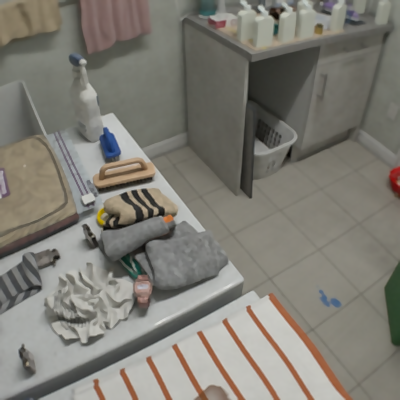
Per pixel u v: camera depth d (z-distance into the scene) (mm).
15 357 601
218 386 574
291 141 2180
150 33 1811
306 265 1895
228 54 1711
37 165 877
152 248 690
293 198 2223
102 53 1835
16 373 581
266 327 644
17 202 791
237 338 632
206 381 580
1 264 741
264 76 2311
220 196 2241
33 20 1454
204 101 2115
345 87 2131
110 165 856
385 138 2367
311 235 2029
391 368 1486
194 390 569
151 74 2076
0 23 1378
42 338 630
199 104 2184
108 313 645
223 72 1816
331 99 2132
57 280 717
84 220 826
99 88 1958
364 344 1579
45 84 1772
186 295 697
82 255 760
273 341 626
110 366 600
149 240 711
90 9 1566
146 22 1760
